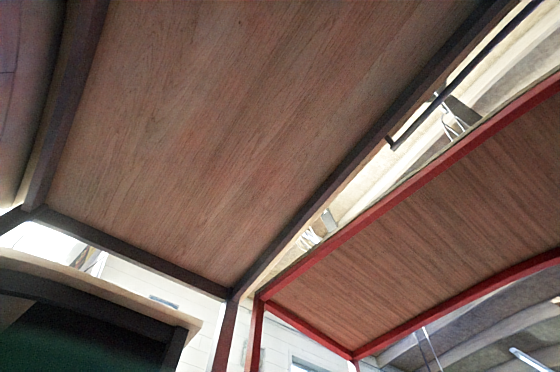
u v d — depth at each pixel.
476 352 3.732
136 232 0.936
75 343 0.061
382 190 2.639
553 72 0.626
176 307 2.971
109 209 0.895
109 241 0.926
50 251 1.463
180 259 0.989
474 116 0.901
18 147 0.761
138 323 0.927
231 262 0.993
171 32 0.659
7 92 0.639
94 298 0.909
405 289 0.938
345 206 2.898
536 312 3.447
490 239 0.835
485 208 0.785
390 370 4.079
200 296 3.218
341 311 0.996
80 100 0.737
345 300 0.970
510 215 0.794
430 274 0.905
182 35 0.661
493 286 0.887
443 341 3.883
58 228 0.870
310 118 0.746
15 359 0.056
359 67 0.686
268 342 3.288
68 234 0.881
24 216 0.831
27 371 0.056
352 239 0.846
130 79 0.710
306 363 3.418
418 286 0.931
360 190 2.806
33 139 0.792
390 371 4.065
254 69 0.692
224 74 0.699
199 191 0.858
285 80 0.703
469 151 0.680
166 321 0.972
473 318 3.650
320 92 0.714
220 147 0.789
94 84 0.717
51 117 0.760
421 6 0.627
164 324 0.970
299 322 1.001
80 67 0.660
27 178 0.848
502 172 0.733
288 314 0.988
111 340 0.918
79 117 0.758
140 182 0.847
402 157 2.606
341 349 1.066
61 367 0.058
